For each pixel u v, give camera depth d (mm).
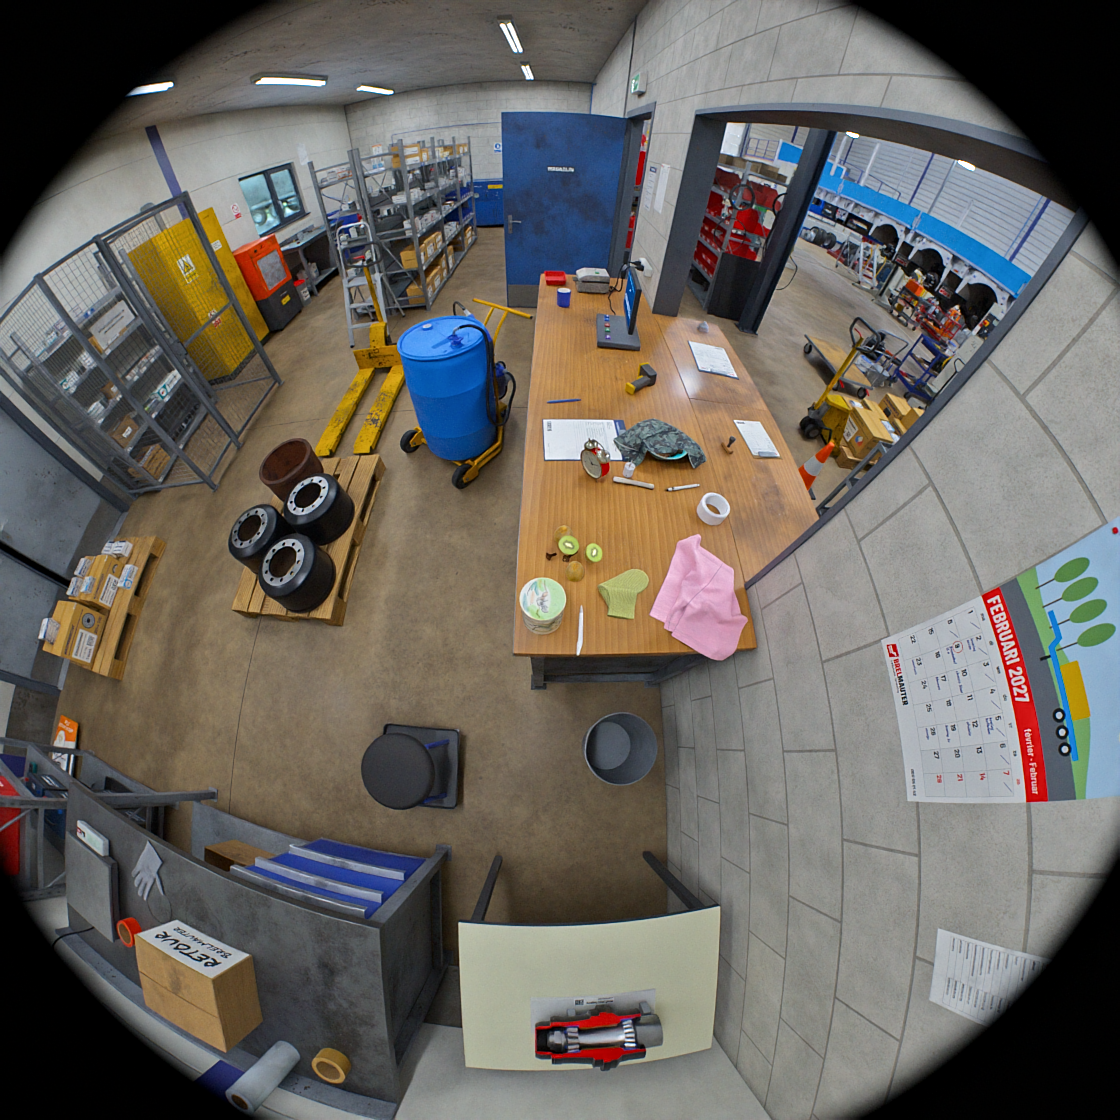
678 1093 342
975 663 302
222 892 530
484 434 2195
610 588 969
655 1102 322
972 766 268
